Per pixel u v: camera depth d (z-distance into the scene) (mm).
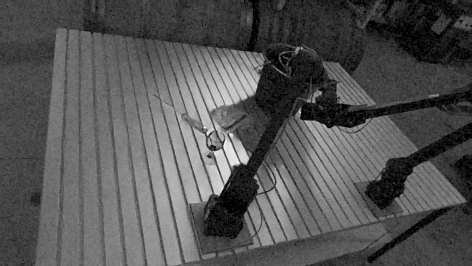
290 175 1154
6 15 2439
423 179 1416
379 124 1665
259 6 1913
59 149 901
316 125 1448
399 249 2010
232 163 1091
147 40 1502
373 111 1014
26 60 2145
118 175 903
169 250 792
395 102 994
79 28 2642
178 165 1005
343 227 1044
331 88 1124
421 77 4726
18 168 1561
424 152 1019
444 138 986
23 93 1924
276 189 1073
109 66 1259
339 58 2189
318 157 1288
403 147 1568
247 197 789
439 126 3626
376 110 1015
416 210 1242
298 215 1017
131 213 831
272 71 1254
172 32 1652
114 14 1533
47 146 895
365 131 1558
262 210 984
